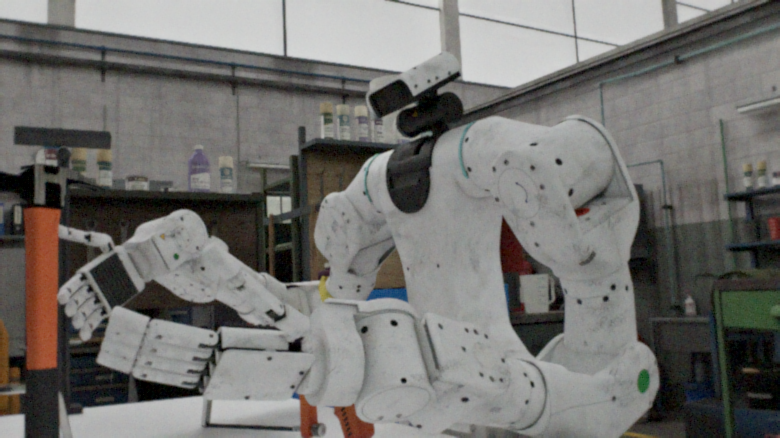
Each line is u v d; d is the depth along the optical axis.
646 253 6.084
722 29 5.524
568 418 0.835
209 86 8.772
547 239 0.884
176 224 1.188
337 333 0.676
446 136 1.026
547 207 0.862
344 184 3.818
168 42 8.553
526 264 7.232
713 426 4.578
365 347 0.694
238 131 8.876
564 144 0.885
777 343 4.566
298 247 3.679
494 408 0.765
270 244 3.787
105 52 8.184
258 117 9.053
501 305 1.068
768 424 4.272
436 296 1.049
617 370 0.871
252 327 0.639
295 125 9.301
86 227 3.147
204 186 3.403
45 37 7.868
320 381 0.660
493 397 0.719
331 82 9.646
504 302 1.072
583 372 0.917
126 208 3.284
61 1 8.000
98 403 4.849
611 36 12.824
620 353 0.894
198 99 8.682
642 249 6.064
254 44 9.282
